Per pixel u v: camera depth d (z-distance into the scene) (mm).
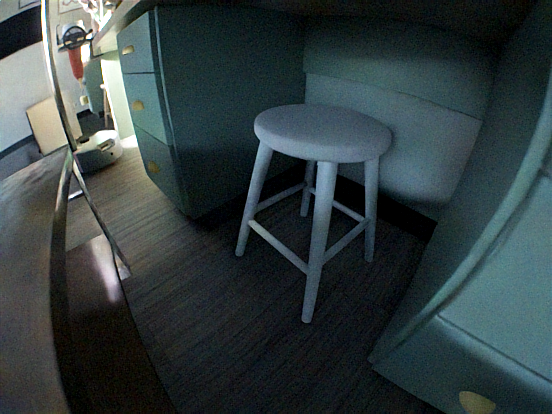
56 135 1515
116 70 1305
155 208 926
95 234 784
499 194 159
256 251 762
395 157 752
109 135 1253
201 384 427
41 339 104
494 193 177
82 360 295
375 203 577
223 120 654
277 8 543
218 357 485
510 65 213
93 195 998
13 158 1585
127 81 631
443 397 259
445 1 215
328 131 416
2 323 96
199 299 611
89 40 710
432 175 680
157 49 426
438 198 696
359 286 654
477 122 500
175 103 519
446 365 234
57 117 1459
